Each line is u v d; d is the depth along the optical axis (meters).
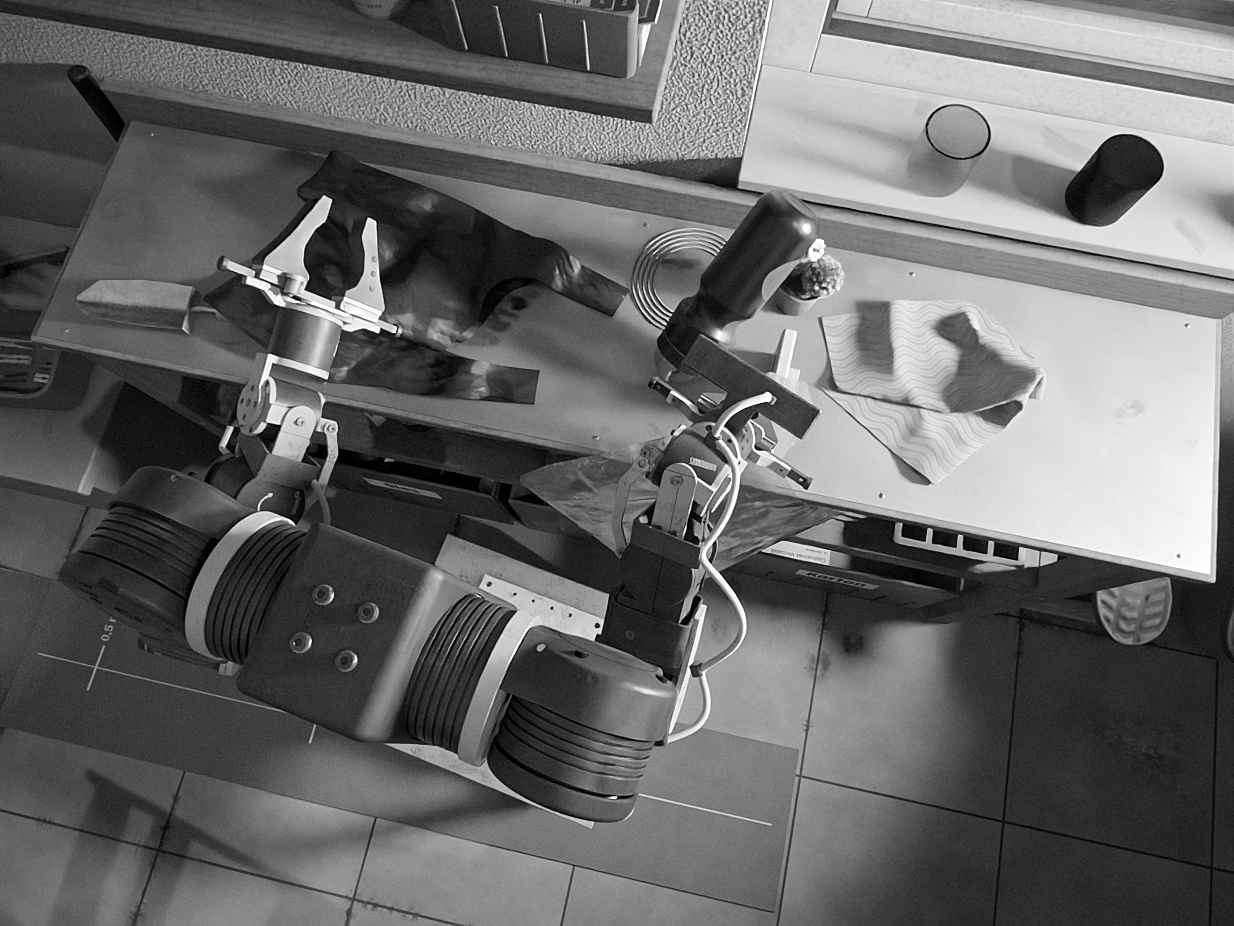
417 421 0.982
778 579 1.708
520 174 1.022
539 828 1.602
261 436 0.734
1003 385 0.933
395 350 0.995
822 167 0.946
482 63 0.665
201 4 0.685
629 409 0.974
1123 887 1.567
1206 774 1.620
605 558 1.749
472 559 1.272
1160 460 0.951
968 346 0.982
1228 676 1.670
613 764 0.499
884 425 0.963
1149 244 0.915
